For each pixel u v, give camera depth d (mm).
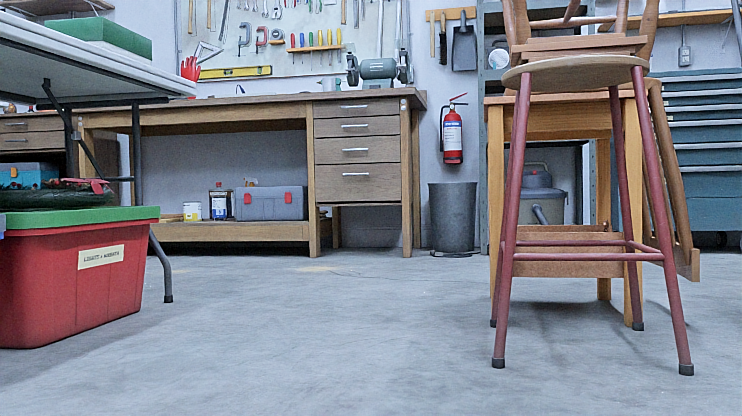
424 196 3694
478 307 1764
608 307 1723
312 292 2093
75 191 1528
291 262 3011
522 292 2001
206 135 3973
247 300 1964
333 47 3705
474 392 1028
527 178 3216
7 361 1289
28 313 1372
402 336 1434
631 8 3416
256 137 3902
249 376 1146
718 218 2929
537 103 1523
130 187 3961
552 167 3535
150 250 3845
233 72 3885
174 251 3741
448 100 3643
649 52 1455
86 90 1937
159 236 3379
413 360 1229
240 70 3875
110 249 1631
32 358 1309
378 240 3749
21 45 1270
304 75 3803
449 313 1688
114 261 1654
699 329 1439
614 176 3104
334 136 3155
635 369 1137
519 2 1482
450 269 2617
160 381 1127
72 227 1433
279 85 3857
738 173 2902
